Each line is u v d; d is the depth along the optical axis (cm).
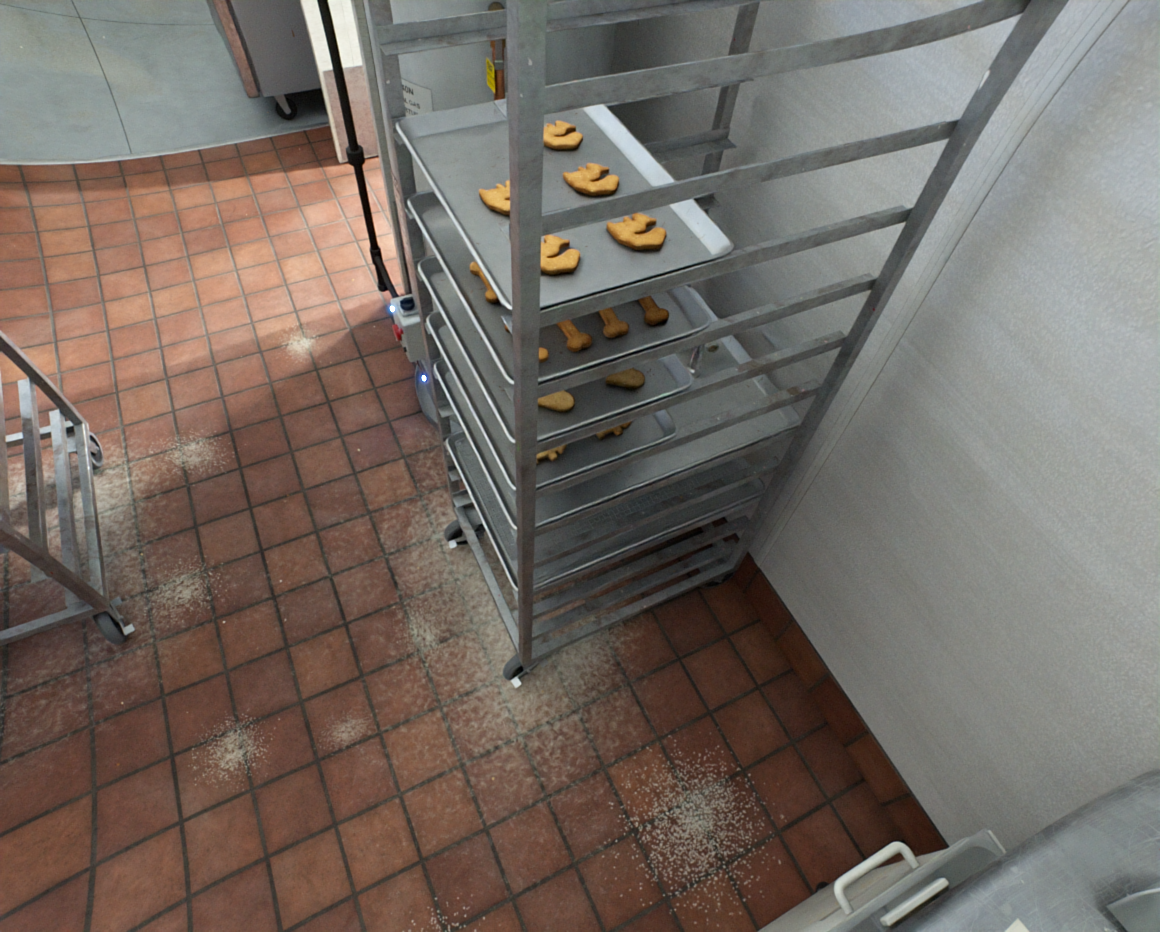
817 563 165.5
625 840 164.9
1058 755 118.2
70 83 330.8
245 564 198.5
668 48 150.9
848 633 163.4
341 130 300.8
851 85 110.7
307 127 329.1
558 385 92.9
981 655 126.5
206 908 151.7
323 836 160.7
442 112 103.7
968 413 111.7
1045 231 90.9
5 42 338.9
